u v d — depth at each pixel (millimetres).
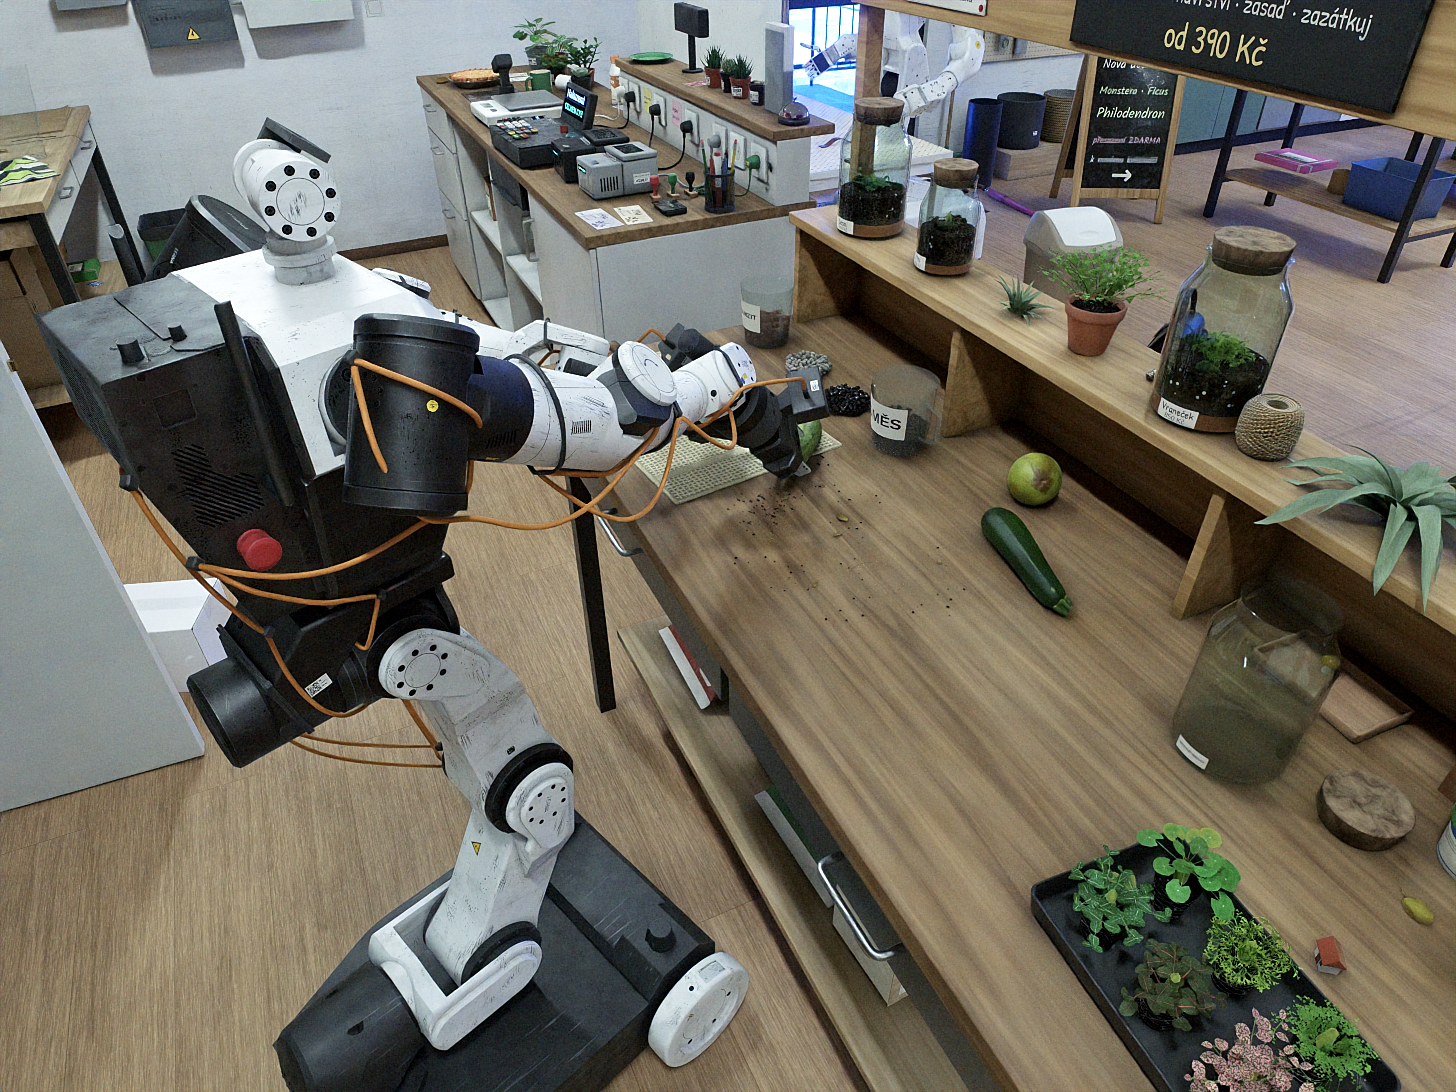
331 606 933
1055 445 1502
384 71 4397
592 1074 1483
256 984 1723
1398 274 4495
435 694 1078
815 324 1892
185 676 2305
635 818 2017
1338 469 933
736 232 2444
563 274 2601
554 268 2677
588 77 3567
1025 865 887
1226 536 1096
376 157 4588
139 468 729
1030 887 868
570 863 1709
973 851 900
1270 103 6288
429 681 1063
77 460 3255
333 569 782
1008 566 1254
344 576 903
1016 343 1300
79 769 2050
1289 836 905
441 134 3845
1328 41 899
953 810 939
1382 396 3493
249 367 718
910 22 3791
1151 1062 710
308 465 789
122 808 2049
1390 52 850
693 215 2401
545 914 1651
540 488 3061
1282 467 1036
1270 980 735
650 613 2556
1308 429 3300
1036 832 916
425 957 1587
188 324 766
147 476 736
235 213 996
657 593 1450
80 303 813
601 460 904
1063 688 1072
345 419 774
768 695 1071
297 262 817
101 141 4069
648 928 1541
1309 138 6627
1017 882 872
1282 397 1040
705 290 2499
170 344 734
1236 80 1006
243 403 766
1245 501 1014
